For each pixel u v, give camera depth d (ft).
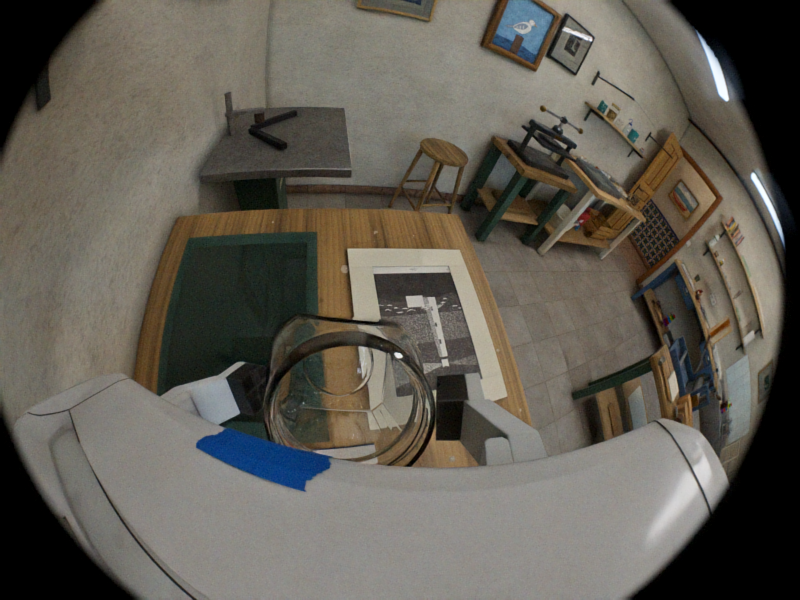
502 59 3.485
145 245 1.143
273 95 3.793
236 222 1.620
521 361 4.773
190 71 1.121
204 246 1.449
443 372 1.332
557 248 7.348
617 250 9.088
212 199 2.254
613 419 3.475
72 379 0.401
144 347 1.008
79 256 0.538
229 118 1.981
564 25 2.241
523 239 6.885
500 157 5.943
